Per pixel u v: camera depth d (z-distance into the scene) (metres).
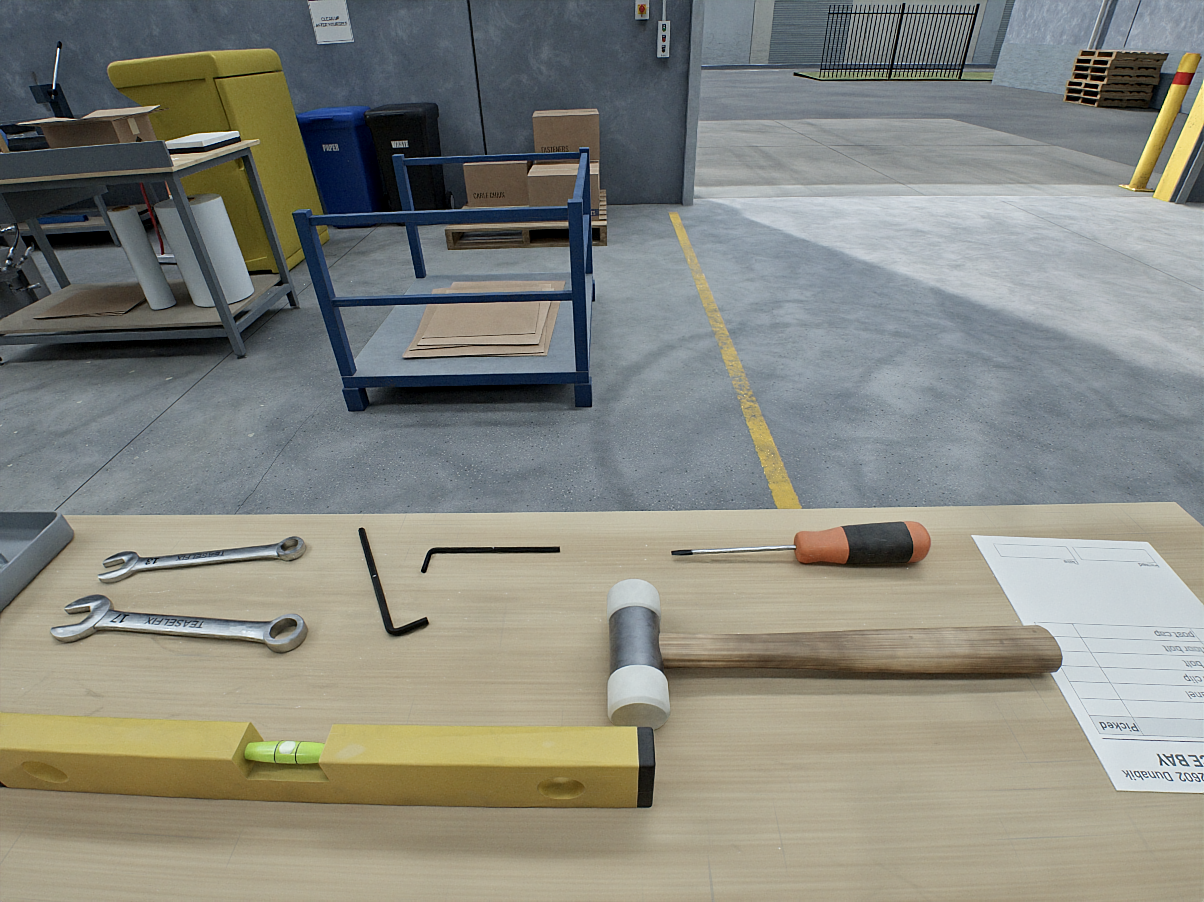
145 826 0.316
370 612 0.439
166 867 0.300
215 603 0.449
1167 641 0.392
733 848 0.303
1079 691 0.365
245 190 3.610
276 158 3.808
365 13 4.381
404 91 4.693
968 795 0.319
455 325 2.650
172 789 0.323
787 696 0.374
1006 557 0.463
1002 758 0.335
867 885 0.286
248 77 3.498
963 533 0.488
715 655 0.373
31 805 0.325
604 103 4.730
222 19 4.397
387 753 0.301
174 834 0.313
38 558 0.475
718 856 0.300
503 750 0.301
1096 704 0.358
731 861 0.298
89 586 0.466
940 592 0.438
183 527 0.523
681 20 4.387
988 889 0.282
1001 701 0.364
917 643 0.373
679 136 4.864
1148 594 0.426
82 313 2.889
